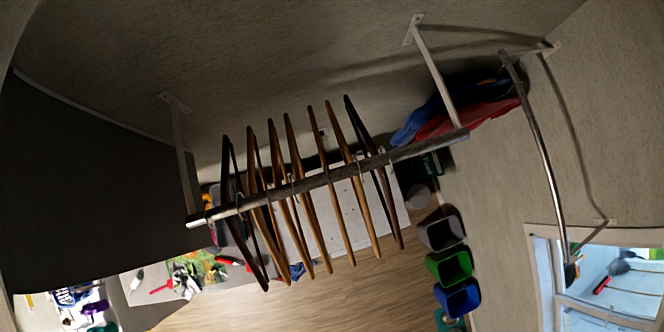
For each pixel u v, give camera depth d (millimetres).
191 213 426
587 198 680
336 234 1330
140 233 414
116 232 344
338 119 995
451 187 1905
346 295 2099
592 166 631
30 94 138
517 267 1239
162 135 577
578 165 700
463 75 893
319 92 699
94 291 1078
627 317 445
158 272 1202
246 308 2049
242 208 430
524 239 1137
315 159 1637
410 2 409
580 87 594
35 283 107
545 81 748
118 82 318
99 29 197
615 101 461
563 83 665
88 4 146
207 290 1207
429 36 553
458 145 1610
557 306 970
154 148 542
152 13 237
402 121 1364
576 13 476
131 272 1189
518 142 1024
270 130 610
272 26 376
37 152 172
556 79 691
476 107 743
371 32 482
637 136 400
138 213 425
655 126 306
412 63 684
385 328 2069
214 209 427
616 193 532
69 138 259
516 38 647
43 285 127
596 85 521
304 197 518
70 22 141
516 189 1127
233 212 430
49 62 156
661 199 307
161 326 1968
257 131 826
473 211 1648
